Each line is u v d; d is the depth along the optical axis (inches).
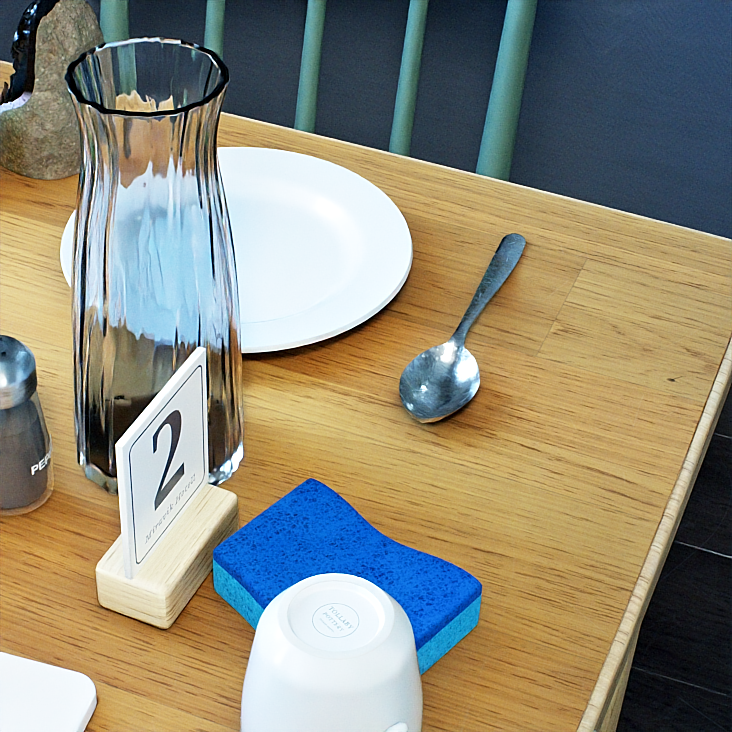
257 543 29.77
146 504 28.68
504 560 31.19
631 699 66.56
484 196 40.35
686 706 66.35
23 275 37.26
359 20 79.75
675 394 35.02
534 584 30.75
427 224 39.35
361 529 30.15
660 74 75.52
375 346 35.84
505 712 28.43
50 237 38.40
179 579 29.26
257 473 32.72
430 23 78.44
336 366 35.28
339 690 24.20
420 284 37.57
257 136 41.99
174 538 29.84
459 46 78.57
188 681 28.69
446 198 40.21
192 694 28.47
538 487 32.73
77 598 30.03
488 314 36.84
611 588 30.74
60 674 28.17
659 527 32.06
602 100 77.39
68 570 30.54
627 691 66.88
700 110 75.79
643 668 67.84
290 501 30.61
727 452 78.07
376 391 34.72
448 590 29.09
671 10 73.53
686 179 78.08
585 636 29.82
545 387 35.03
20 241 38.24
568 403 34.67
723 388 35.42
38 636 29.29
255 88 84.17
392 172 40.98
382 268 36.86
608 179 79.66
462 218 39.60
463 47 78.53
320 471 32.84
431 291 37.39
